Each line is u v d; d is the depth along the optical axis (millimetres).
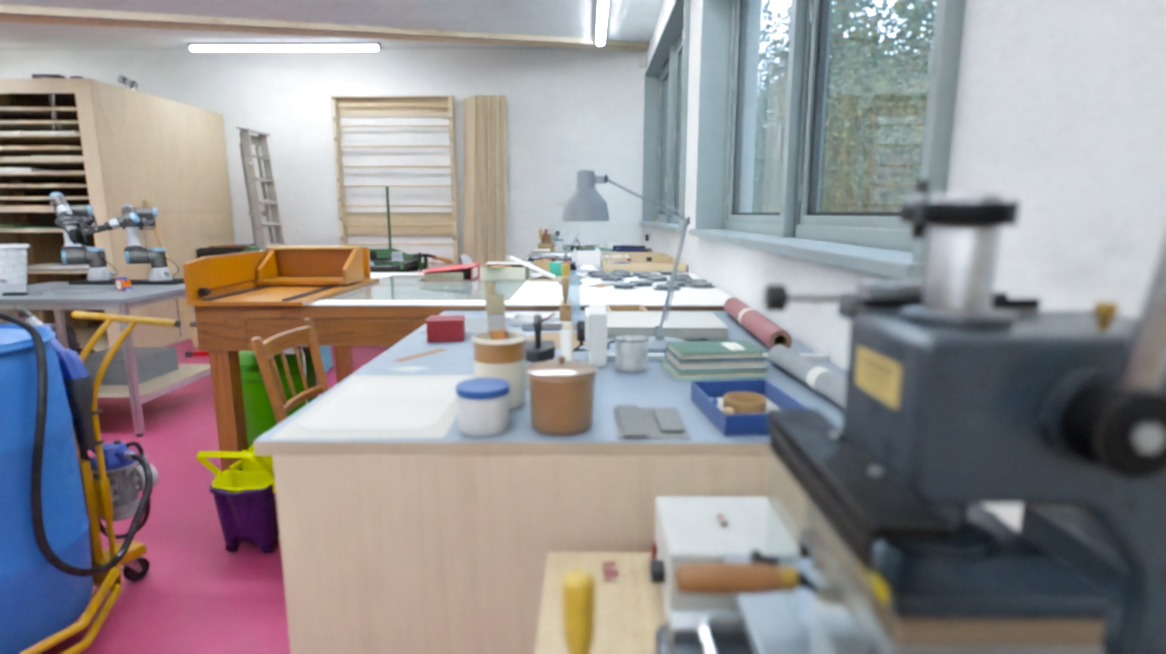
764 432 1082
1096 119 777
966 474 453
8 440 1541
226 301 2432
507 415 1107
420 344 1837
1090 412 406
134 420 3448
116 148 5225
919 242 1126
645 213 6810
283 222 6954
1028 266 897
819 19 2099
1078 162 806
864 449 530
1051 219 853
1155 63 697
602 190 6860
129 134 5373
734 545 769
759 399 1233
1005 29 947
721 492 1065
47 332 1691
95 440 1909
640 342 1499
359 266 3065
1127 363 405
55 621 1672
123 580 2115
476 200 6660
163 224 5805
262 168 6854
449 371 1523
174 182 5959
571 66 6639
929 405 445
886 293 552
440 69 6657
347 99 6701
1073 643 446
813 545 586
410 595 1104
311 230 6967
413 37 5013
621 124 6737
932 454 451
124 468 1991
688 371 1436
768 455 1053
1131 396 393
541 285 3116
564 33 5657
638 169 6817
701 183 3414
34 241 5720
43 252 5938
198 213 6328
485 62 6640
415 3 4384
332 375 4788
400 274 3682
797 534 1077
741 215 3104
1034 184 885
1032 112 889
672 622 630
